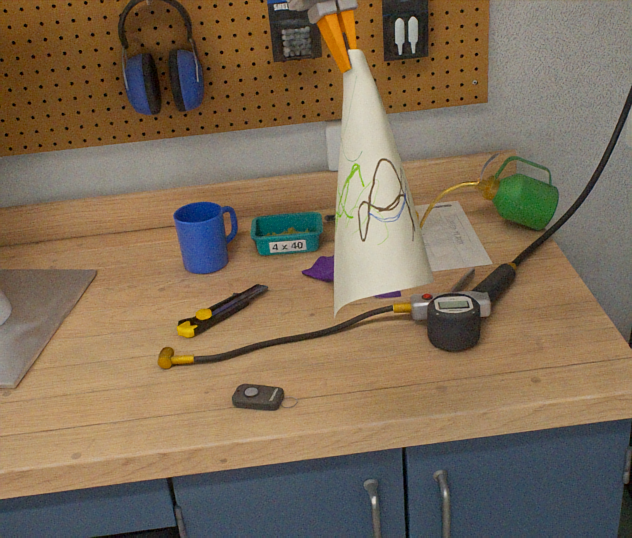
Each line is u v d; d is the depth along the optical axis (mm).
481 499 1191
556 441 1152
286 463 1126
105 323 1338
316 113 1547
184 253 1434
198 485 1130
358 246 787
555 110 1614
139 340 1291
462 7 1480
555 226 1416
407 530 1315
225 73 1497
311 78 1515
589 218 1733
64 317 1355
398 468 1148
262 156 1603
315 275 1398
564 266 1373
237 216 1607
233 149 1591
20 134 1515
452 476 1165
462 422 1099
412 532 1209
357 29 1481
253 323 1305
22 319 1349
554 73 1578
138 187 1610
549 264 1382
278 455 1097
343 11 775
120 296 1405
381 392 1139
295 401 1138
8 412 1167
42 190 1595
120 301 1391
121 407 1157
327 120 1556
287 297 1361
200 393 1169
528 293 1315
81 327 1334
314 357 1218
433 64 1524
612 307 1845
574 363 1160
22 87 1476
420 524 1203
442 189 1620
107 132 1528
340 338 1253
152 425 1120
